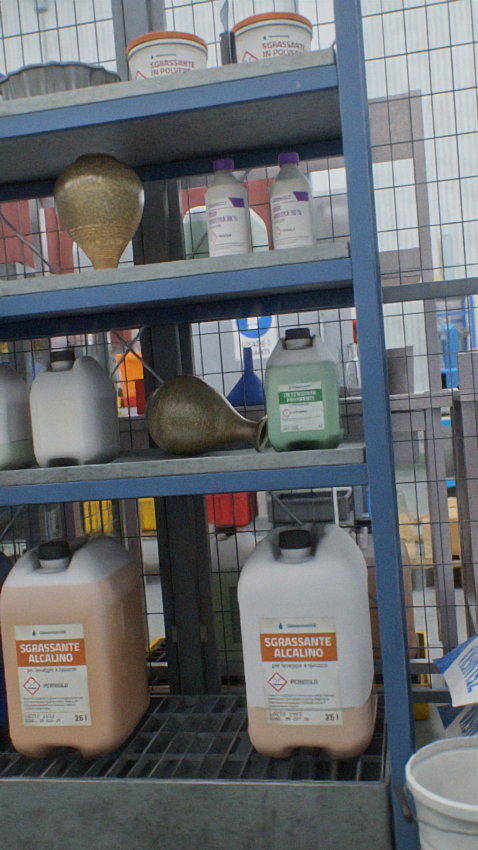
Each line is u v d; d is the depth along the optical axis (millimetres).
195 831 1570
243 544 2392
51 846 1631
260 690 1614
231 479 1524
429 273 2019
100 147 1804
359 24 1844
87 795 1611
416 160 2012
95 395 1736
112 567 1764
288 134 1818
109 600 1701
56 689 1688
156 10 2010
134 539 2760
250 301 1934
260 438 1857
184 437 1807
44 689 1693
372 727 1625
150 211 2023
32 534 2247
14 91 1642
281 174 1665
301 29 1620
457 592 3425
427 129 8335
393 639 1477
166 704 2019
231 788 1551
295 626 1587
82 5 8997
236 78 1486
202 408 1801
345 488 7315
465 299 8221
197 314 1961
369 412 1466
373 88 8420
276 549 1670
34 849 1639
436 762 1439
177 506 2046
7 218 9391
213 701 2013
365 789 1501
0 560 1925
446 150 8315
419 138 2008
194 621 2052
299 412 1618
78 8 9001
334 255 1466
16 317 1949
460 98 8259
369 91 8437
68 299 1570
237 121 1706
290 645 1591
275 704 1604
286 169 1665
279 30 1597
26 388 1876
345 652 1575
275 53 1600
